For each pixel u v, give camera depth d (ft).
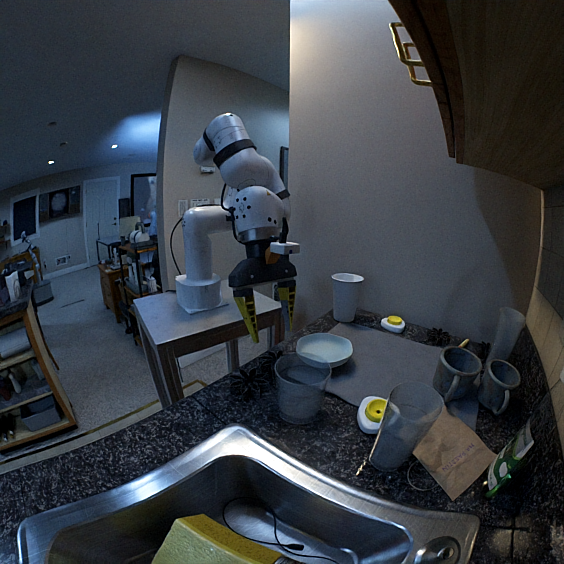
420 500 0.614
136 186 17.586
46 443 2.435
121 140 9.866
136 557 0.435
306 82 2.258
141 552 0.486
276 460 0.940
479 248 1.707
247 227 1.438
